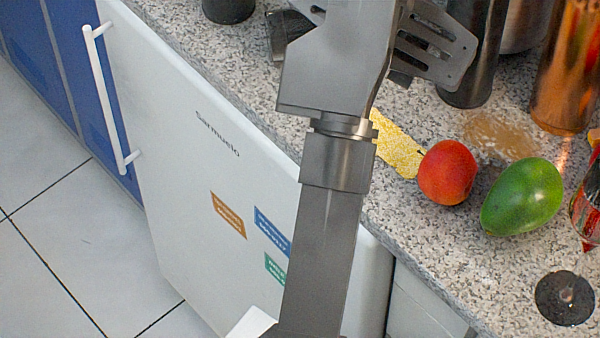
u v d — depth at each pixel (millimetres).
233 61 1217
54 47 1941
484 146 1140
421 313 1233
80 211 2168
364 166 666
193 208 1588
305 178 672
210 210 1524
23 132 2290
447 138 1148
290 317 676
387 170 1125
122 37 1394
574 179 1114
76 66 1892
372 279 1209
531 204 1029
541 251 1063
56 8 1785
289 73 668
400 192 1109
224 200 1445
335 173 667
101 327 2013
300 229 675
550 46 1060
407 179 1118
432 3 775
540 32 1186
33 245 2122
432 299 1185
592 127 1154
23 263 2097
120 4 1350
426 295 1192
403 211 1095
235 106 1212
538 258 1059
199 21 1255
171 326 2013
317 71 665
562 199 1054
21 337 2001
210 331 2006
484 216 1046
